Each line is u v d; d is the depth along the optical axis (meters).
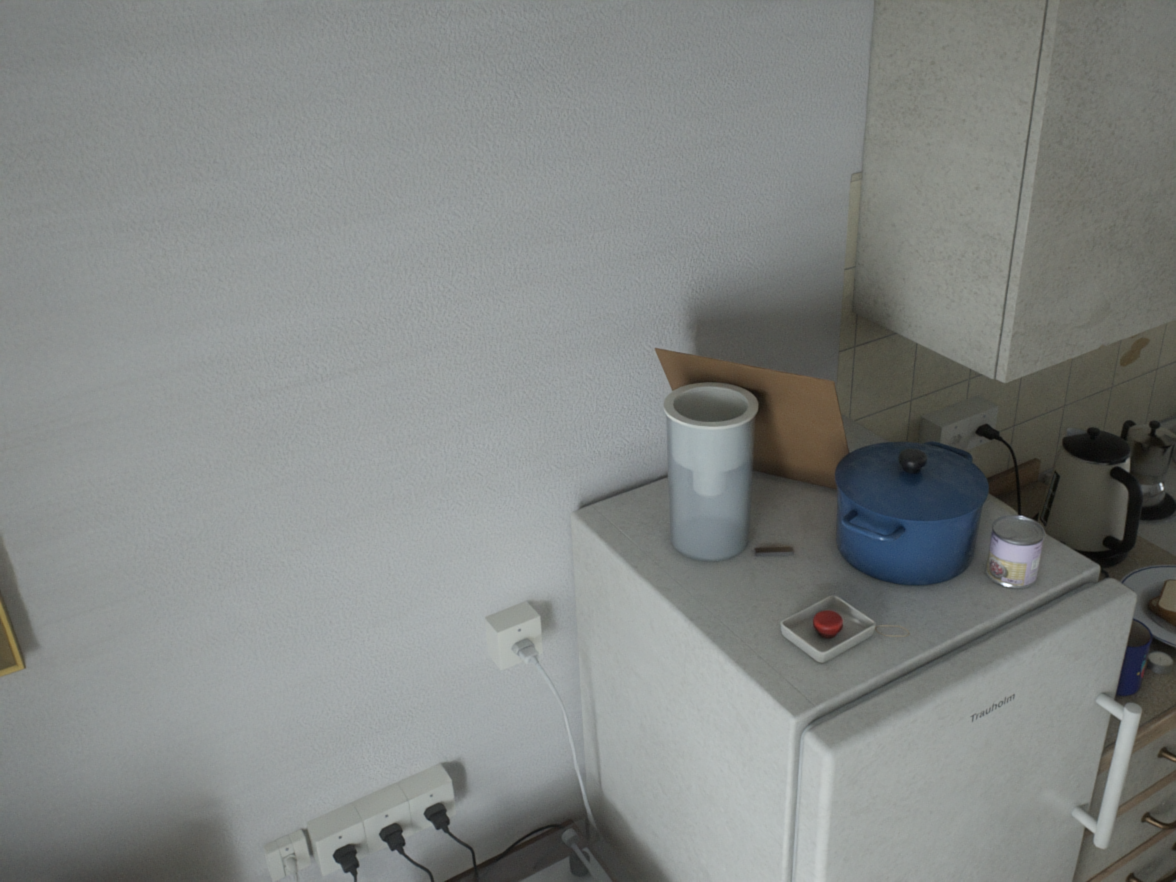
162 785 1.600
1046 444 2.422
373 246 1.452
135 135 1.255
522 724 1.927
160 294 1.336
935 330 1.792
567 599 1.869
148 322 1.341
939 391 2.164
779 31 1.650
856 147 1.815
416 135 1.424
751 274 1.804
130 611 1.472
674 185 1.659
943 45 1.625
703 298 1.771
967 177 1.653
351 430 1.538
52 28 1.174
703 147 1.660
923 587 1.573
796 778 1.410
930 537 1.532
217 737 1.617
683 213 1.687
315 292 1.435
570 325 1.659
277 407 1.469
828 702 1.385
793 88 1.704
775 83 1.683
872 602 1.548
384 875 1.895
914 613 1.525
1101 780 1.822
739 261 1.780
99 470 1.379
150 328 1.345
